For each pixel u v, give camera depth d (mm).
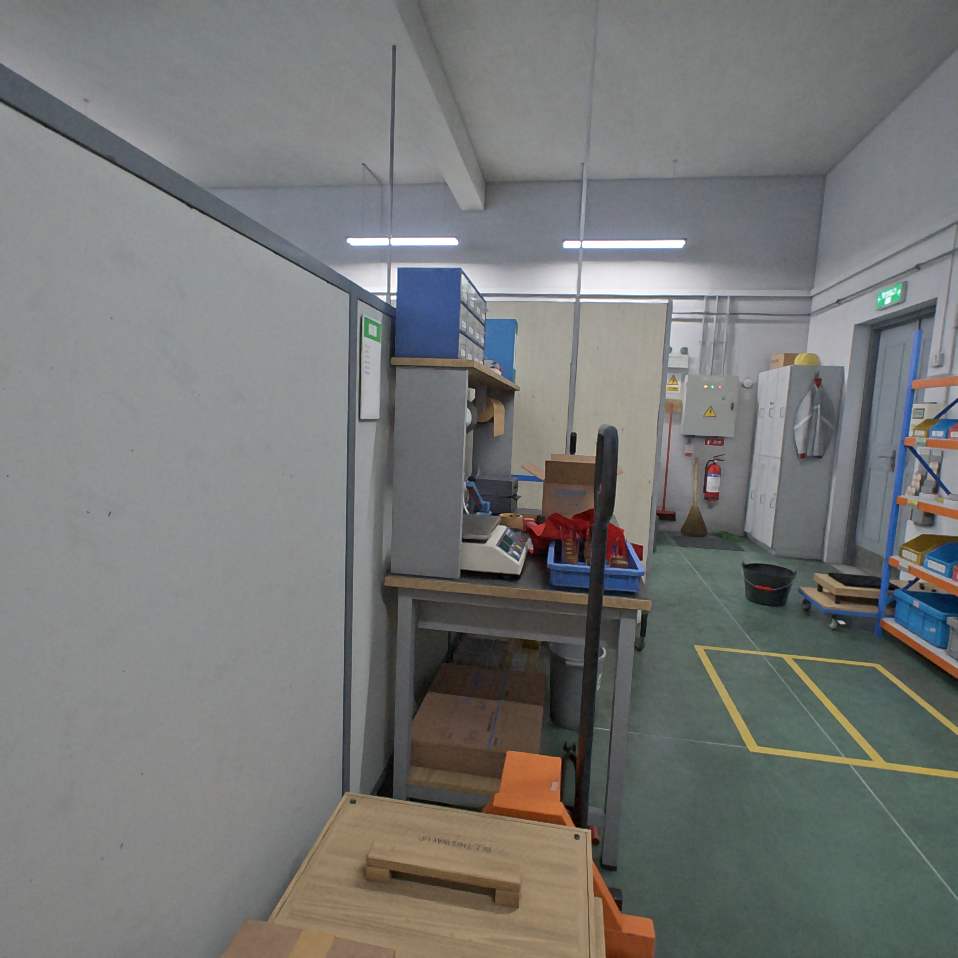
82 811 597
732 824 1704
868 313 4630
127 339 618
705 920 1370
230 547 832
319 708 1181
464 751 1603
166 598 704
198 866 803
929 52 3757
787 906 1421
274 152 5672
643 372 3443
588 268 6098
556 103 4563
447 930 847
